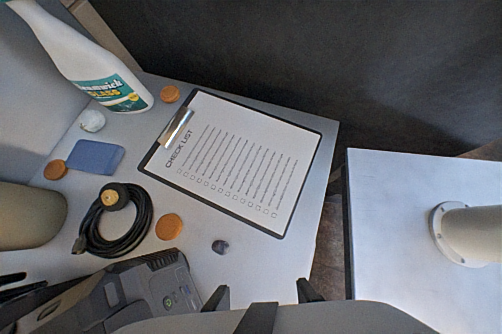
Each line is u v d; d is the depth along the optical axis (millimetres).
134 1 316
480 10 188
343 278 1027
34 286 256
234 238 286
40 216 264
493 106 281
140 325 51
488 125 315
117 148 326
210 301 93
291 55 321
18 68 272
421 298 292
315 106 425
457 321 279
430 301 290
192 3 288
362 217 340
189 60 416
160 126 363
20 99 284
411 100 324
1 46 248
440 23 211
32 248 280
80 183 324
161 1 301
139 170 327
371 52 271
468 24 202
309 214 296
